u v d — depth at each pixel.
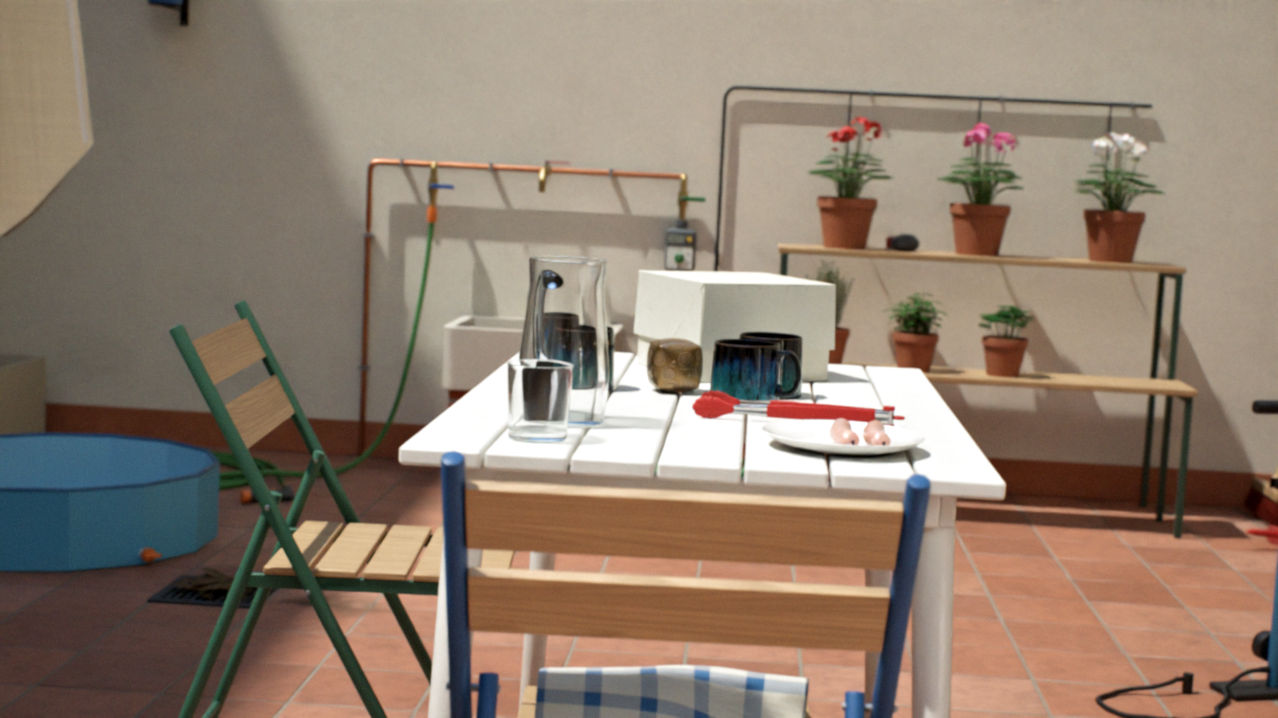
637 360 3.039
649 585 1.643
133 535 4.420
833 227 5.662
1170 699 3.724
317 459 2.916
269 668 3.636
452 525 1.609
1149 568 4.965
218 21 5.994
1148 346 5.904
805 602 1.648
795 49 5.874
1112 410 5.935
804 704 1.935
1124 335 5.905
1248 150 5.811
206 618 3.987
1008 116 5.852
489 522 1.607
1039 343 5.927
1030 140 5.855
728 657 3.878
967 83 5.849
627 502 1.587
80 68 1.644
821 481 2.042
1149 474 5.943
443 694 2.145
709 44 5.892
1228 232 5.845
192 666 3.630
